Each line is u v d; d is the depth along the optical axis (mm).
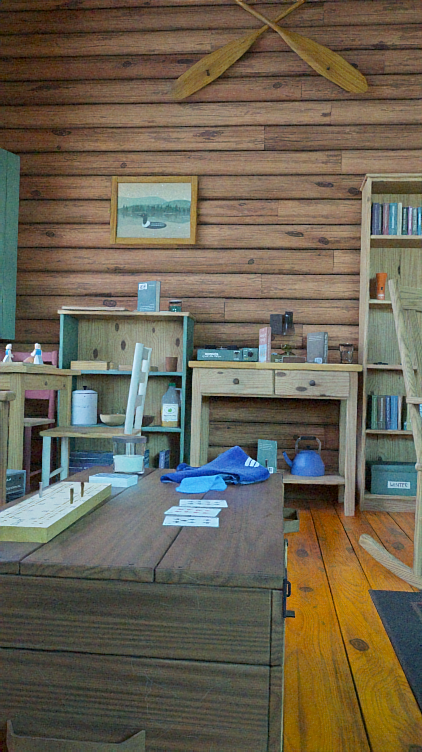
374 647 1754
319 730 1322
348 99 4084
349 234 4037
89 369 3910
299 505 3825
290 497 4063
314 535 3061
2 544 912
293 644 1759
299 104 4094
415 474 3706
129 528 1033
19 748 789
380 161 4034
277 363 3568
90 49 4227
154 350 4119
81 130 4226
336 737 1297
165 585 814
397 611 2020
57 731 823
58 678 825
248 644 802
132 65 4191
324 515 3546
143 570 817
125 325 4140
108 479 1448
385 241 3799
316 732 1314
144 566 822
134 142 4185
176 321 4109
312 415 4039
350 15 4066
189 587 811
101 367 3906
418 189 3870
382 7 4045
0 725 831
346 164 4052
